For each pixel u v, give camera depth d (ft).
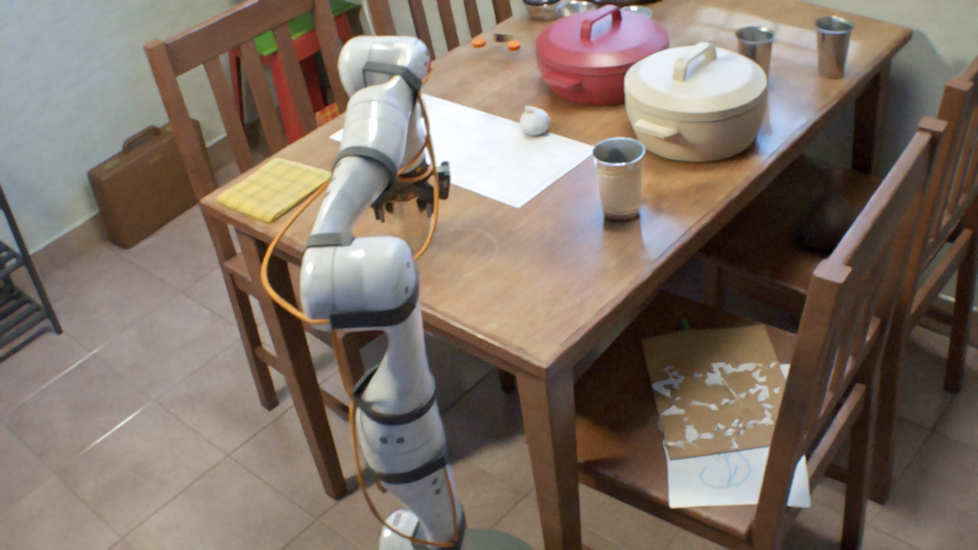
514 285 4.764
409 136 4.275
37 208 9.466
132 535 7.034
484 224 5.178
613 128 5.793
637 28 6.017
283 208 5.464
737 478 4.977
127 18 9.527
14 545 7.035
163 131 10.062
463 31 9.622
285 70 6.935
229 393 8.136
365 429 3.685
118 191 9.649
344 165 3.595
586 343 4.492
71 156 9.574
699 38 6.615
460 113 6.119
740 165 5.357
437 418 3.756
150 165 9.854
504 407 7.689
